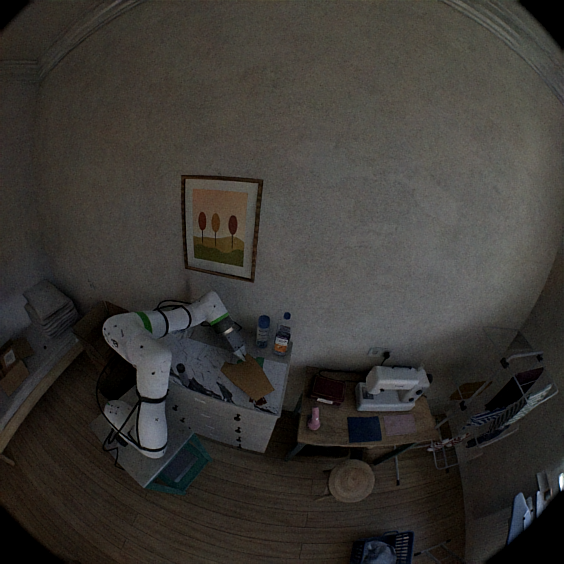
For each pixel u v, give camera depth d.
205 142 0.786
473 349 0.995
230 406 0.780
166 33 0.503
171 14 0.430
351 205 0.805
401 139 0.636
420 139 0.612
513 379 0.488
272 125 0.716
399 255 0.852
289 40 0.515
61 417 0.873
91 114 0.747
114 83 0.650
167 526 0.490
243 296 1.109
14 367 0.661
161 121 0.757
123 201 0.987
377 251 0.867
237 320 1.197
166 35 0.510
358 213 0.814
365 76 0.544
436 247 0.793
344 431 0.839
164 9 0.401
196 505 0.721
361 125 0.651
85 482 0.502
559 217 0.416
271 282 1.038
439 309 0.924
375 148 0.681
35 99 0.606
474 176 0.599
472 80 0.372
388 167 0.702
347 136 0.684
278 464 1.131
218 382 0.866
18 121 0.547
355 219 0.827
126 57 0.565
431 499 0.604
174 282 1.165
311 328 1.124
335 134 0.690
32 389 0.736
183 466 0.855
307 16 0.431
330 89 0.605
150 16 0.418
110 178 0.934
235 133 0.753
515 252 0.659
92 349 1.069
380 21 0.369
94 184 0.969
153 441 0.457
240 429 0.943
